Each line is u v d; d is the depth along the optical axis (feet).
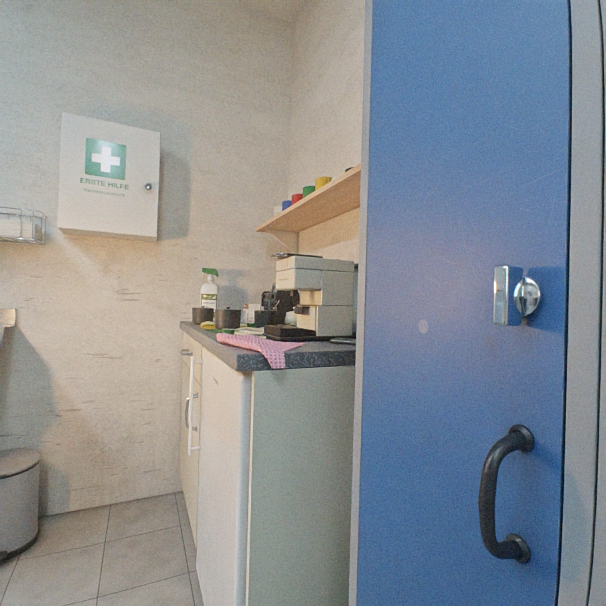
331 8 5.494
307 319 3.564
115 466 5.650
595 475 0.785
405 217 1.382
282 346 2.837
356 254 4.646
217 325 4.258
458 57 1.166
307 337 3.354
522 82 0.963
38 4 5.177
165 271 5.965
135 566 4.317
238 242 6.499
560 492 0.847
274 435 2.533
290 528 2.589
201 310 5.177
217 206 6.333
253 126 6.611
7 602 3.646
